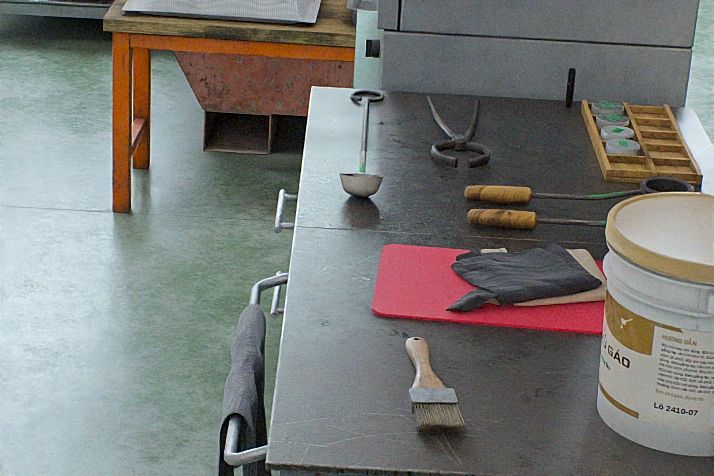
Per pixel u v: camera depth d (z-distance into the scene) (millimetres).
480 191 2518
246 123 5327
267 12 4401
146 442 3465
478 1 3017
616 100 3083
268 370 3790
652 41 3040
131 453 3421
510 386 1989
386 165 2659
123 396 3641
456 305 2157
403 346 2071
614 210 1894
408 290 2216
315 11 4492
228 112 5034
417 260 2309
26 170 4856
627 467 1829
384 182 2589
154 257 4334
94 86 5604
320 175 2602
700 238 1836
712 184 2661
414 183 2593
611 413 1903
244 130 5265
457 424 1872
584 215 2508
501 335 2115
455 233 2416
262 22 4426
